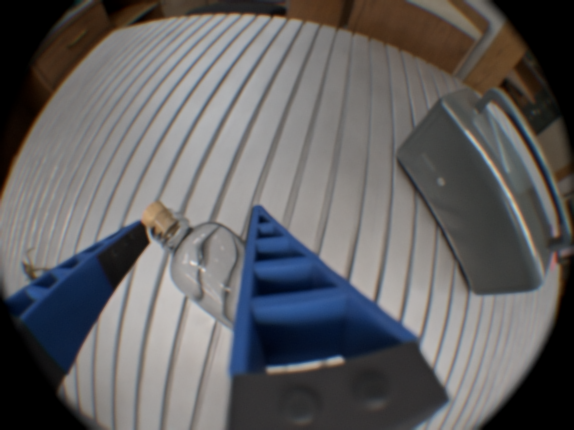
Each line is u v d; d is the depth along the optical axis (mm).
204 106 337
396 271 262
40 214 254
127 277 241
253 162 301
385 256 271
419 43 459
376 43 437
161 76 361
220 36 421
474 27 307
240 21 442
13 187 265
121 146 304
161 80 357
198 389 203
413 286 256
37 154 298
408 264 277
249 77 374
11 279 199
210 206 278
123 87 354
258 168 298
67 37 343
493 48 288
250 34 415
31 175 281
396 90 373
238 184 290
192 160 298
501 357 206
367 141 337
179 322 233
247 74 361
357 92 359
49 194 269
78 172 286
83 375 176
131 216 268
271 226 77
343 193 292
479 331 230
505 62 297
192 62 374
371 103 355
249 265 52
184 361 214
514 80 521
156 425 170
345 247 270
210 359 228
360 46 421
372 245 272
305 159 320
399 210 289
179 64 373
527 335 212
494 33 258
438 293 253
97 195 274
